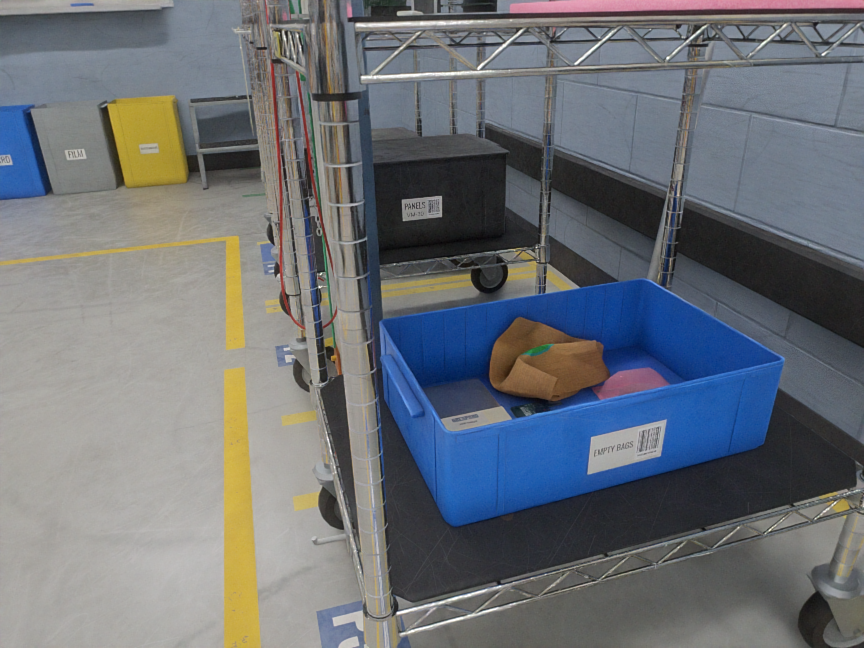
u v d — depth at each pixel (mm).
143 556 1052
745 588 965
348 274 433
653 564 664
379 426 499
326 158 403
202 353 1699
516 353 935
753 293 1323
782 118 1185
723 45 1301
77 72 3408
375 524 531
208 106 3662
